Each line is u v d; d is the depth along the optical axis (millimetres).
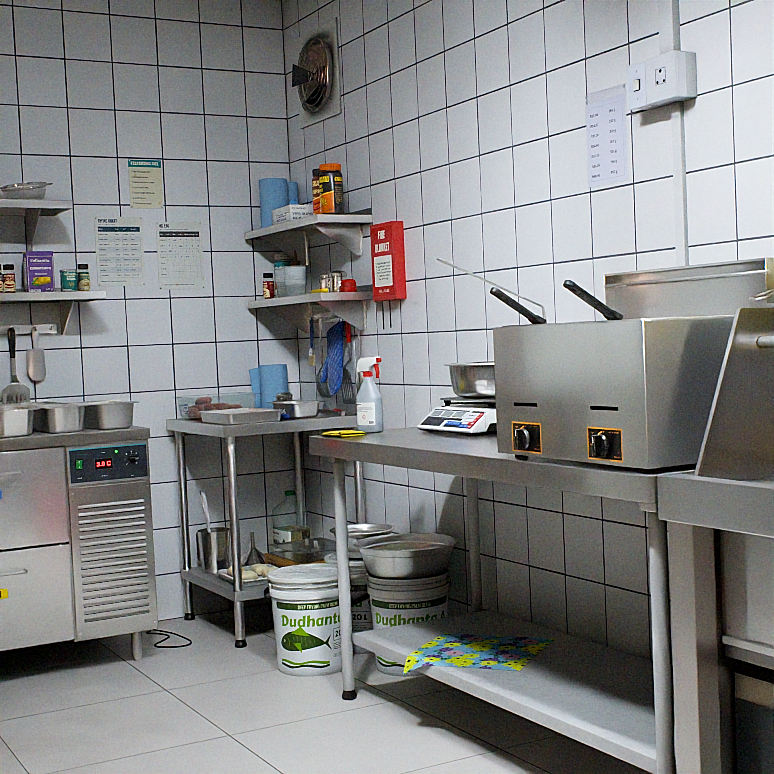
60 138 5128
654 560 2678
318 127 5355
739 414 2632
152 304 5334
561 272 3896
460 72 4337
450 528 4590
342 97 5138
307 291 5556
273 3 5582
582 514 3879
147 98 5305
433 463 3372
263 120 5570
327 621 4384
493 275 4234
